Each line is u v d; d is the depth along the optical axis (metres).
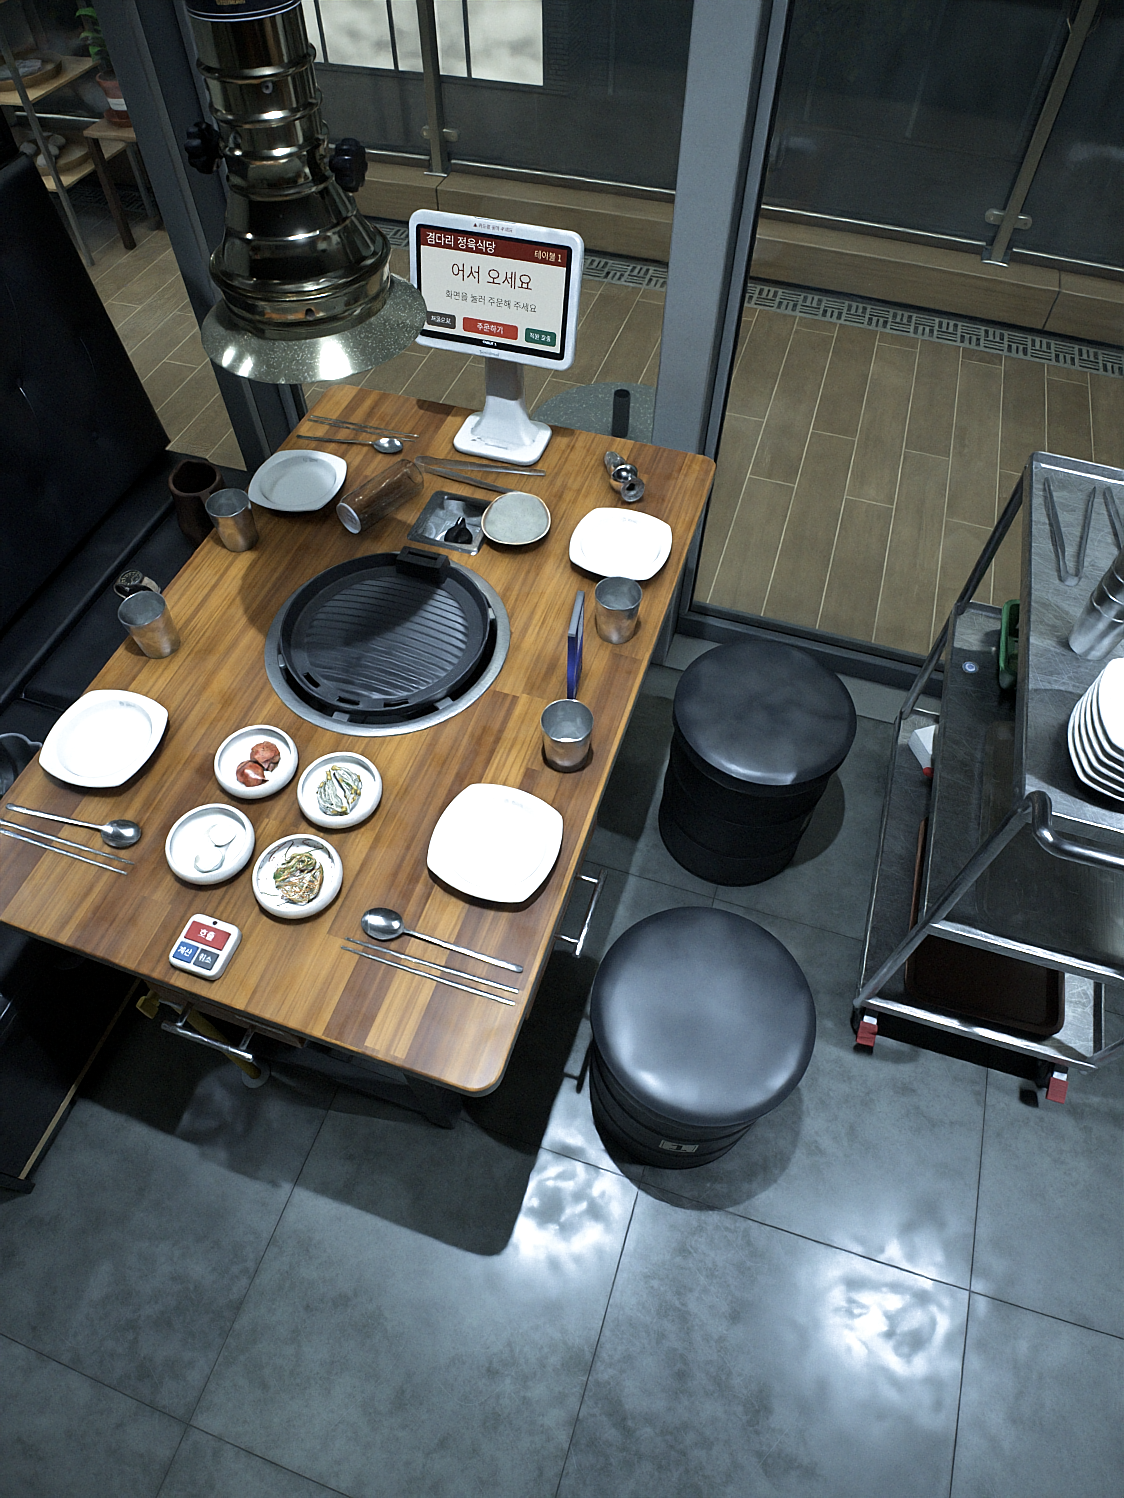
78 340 1.770
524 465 1.621
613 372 3.026
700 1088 1.265
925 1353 1.443
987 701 1.602
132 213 3.742
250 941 1.101
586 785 1.231
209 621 1.405
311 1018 1.047
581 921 1.889
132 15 1.397
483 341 1.464
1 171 1.532
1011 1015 1.623
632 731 2.170
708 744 1.606
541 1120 1.661
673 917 1.417
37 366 1.683
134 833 1.185
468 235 1.362
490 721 1.293
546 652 1.367
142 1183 1.594
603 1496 1.337
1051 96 2.695
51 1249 1.529
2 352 1.600
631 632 1.367
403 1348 1.452
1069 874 1.402
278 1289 1.500
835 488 2.684
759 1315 1.479
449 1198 1.585
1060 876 1.400
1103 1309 1.474
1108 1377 1.416
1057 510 1.379
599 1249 1.538
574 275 1.354
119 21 1.400
